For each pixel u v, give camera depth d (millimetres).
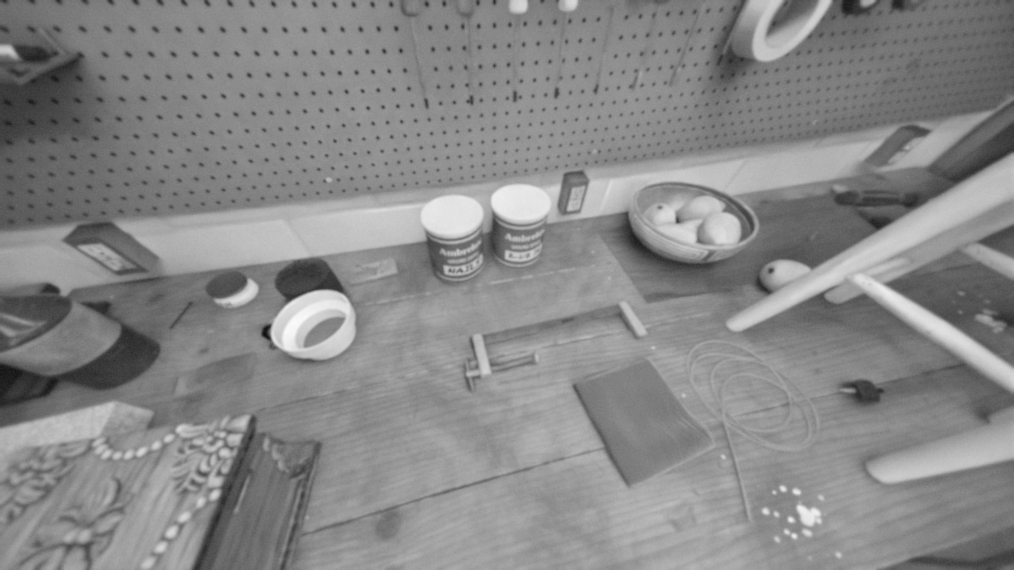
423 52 471
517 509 422
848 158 924
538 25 478
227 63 436
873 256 414
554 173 719
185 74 437
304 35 430
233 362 544
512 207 617
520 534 405
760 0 486
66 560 265
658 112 639
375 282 688
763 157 844
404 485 439
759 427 495
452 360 563
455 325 613
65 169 495
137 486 300
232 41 421
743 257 743
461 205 620
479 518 415
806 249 762
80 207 542
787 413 510
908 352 586
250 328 608
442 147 589
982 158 1077
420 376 543
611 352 576
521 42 489
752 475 453
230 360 551
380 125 535
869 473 459
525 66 516
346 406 509
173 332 603
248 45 427
